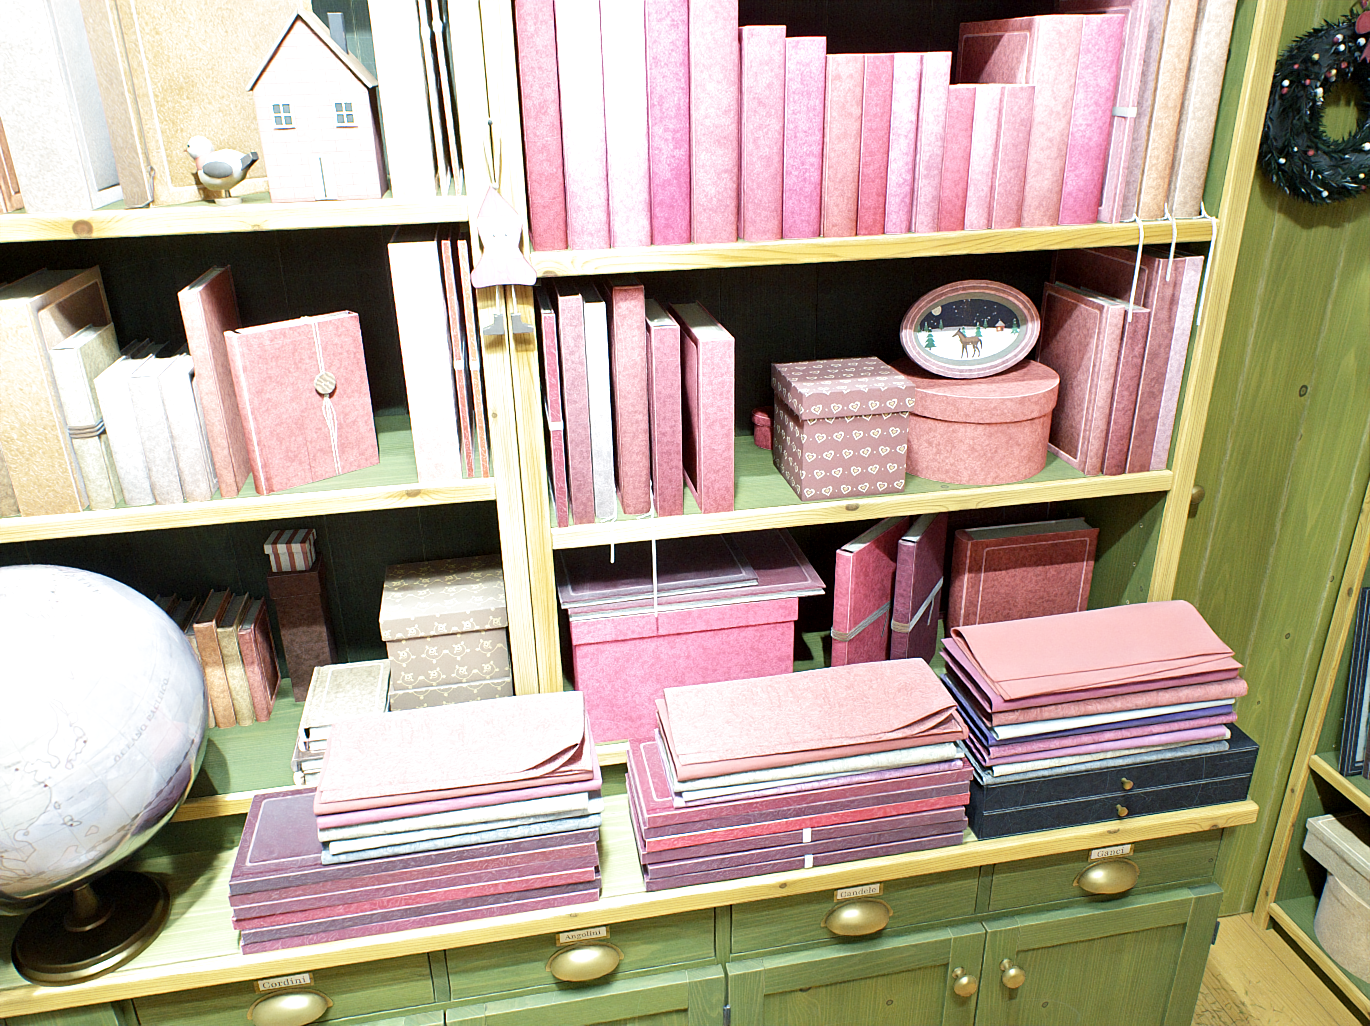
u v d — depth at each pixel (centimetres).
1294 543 189.4
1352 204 164.5
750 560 146.7
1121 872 144.9
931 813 133.4
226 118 112.1
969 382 139.1
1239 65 122.0
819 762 127.6
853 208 119.3
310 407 120.7
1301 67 148.3
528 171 112.4
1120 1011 157.8
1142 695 133.1
